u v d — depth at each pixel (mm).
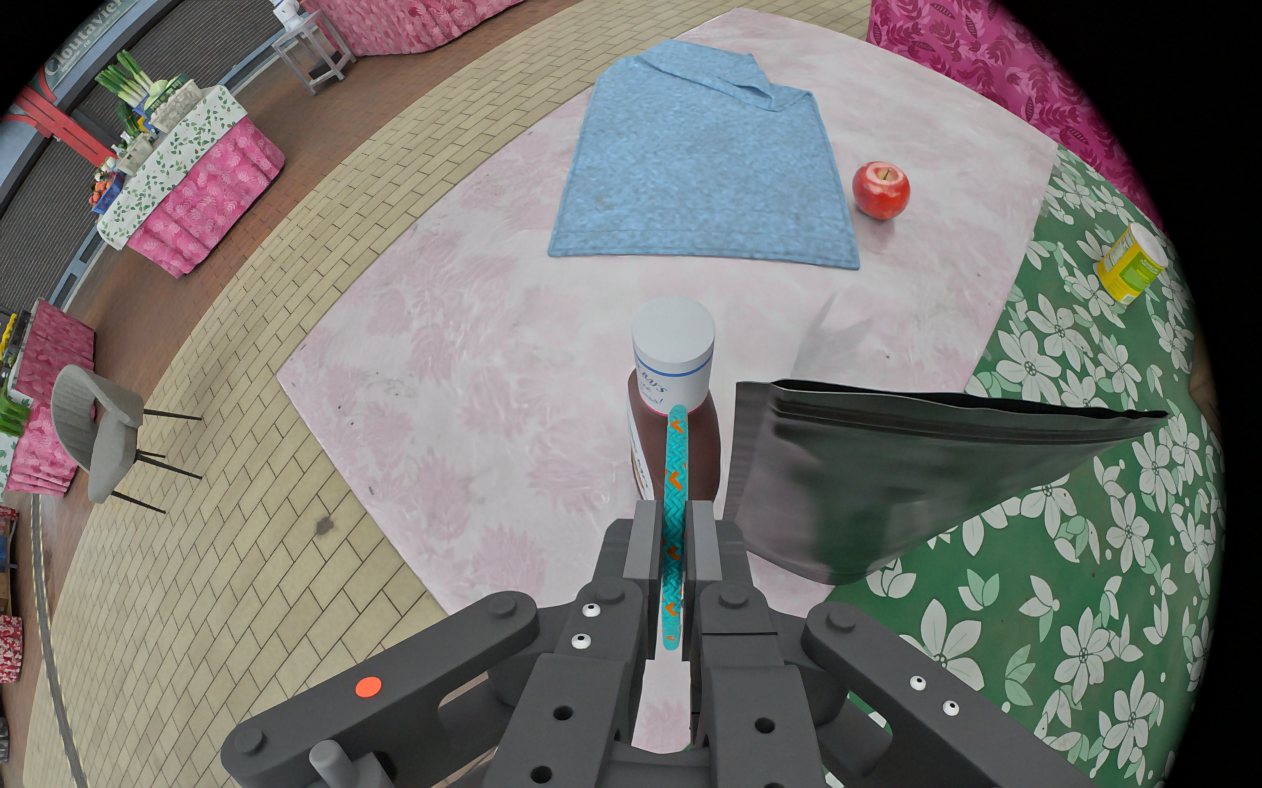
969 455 119
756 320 436
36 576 2740
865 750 60
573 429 467
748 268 452
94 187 1730
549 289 519
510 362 509
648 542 96
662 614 122
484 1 2248
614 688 55
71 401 1410
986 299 356
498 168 611
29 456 2181
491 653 72
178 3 2710
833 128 463
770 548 294
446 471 499
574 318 499
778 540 272
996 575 307
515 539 458
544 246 539
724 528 105
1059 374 310
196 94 1676
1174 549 210
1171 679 179
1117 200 276
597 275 504
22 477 2194
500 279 545
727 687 52
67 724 2081
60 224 3891
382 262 627
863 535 223
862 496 169
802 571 345
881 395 107
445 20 2237
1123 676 218
